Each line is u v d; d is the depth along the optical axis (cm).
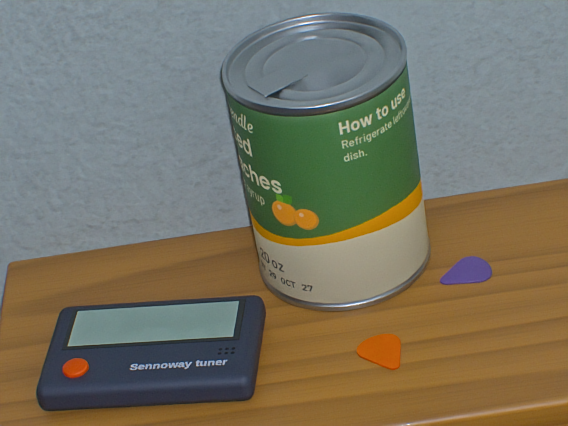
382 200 77.4
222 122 83.7
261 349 78.8
